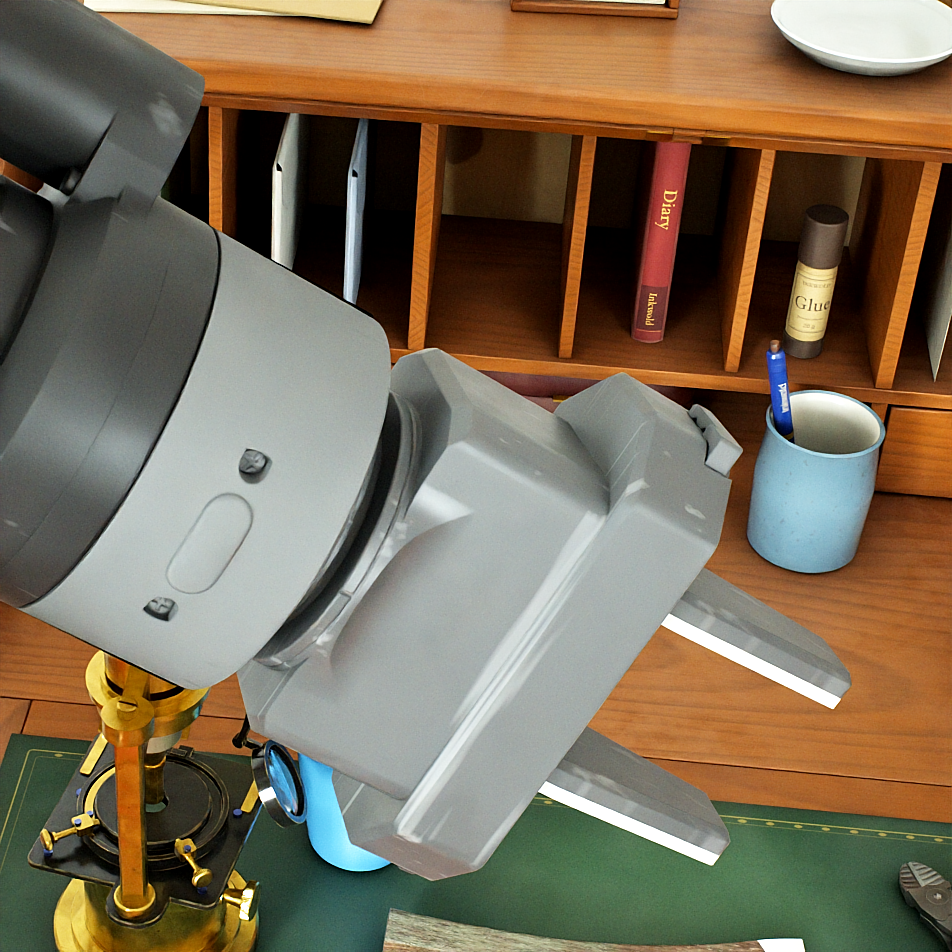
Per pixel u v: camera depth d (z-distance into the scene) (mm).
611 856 1038
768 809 1068
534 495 428
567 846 1043
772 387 1185
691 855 490
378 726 444
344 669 436
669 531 434
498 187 1382
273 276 419
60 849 922
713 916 1009
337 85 1109
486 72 1108
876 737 1115
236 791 955
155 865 912
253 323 404
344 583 421
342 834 1003
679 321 1298
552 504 429
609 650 443
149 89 403
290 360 405
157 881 909
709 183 1365
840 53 1103
